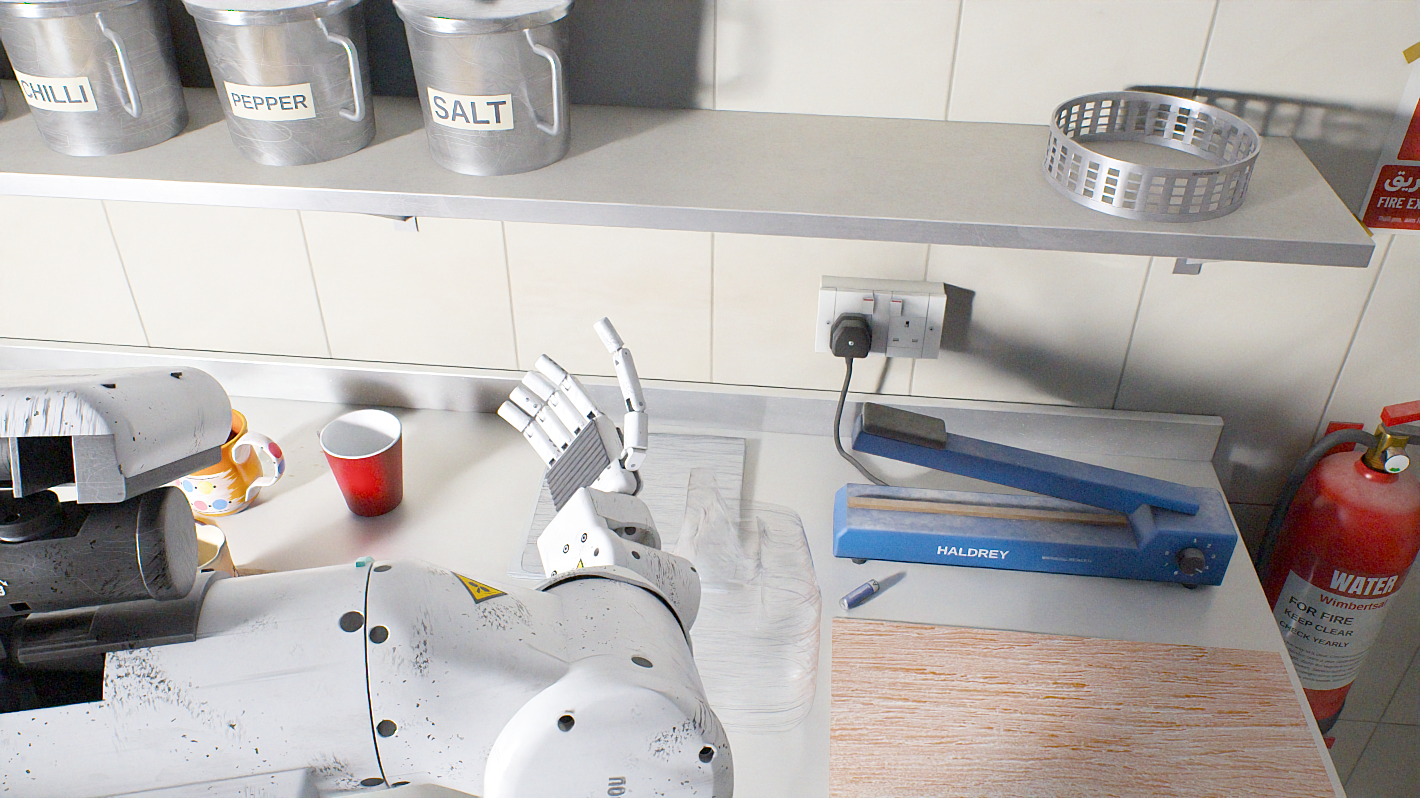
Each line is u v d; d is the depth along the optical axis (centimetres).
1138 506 120.8
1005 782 103.6
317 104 109.0
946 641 117.4
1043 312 134.8
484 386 146.6
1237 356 135.5
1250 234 101.4
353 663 47.4
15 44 107.1
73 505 46.5
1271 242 101.1
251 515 132.8
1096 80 118.4
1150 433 140.4
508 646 49.5
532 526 130.4
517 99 106.0
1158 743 107.2
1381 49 113.7
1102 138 118.1
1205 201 102.4
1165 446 141.3
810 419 144.4
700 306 139.1
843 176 110.6
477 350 146.3
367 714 47.2
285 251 140.6
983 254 131.2
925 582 124.7
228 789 47.1
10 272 146.6
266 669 46.9
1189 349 135.6
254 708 46.5
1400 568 130.8
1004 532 123.1
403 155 113.9
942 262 132.3
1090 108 115.9
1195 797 102.4
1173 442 140.8
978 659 115.5
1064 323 135.3
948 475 139.7
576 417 102.3
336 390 149.5
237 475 129.2
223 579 51.3
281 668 47.0
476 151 108.6
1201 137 119.2
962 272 132.8
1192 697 111.7
